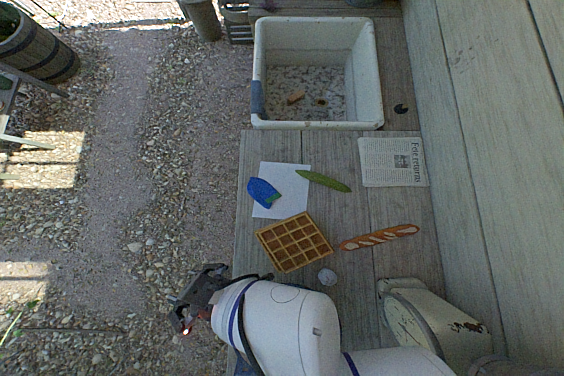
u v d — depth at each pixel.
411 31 0.579
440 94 0.472
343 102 0.761
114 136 1.452
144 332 1.187
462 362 0.276
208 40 1.606
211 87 1.542
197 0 1.273
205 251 1.273
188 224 1.315
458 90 0.426
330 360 0.170
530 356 0.299
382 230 0.460
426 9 0.521
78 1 1.749
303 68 0.796
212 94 1.527
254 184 0.468
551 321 0.277
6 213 1.331
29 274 1.247
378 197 0.490
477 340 0.282
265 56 0.719
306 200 0.489
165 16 1.711
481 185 0.374
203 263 1.259
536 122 0.297
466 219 0.402
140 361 1.129
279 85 0.779
